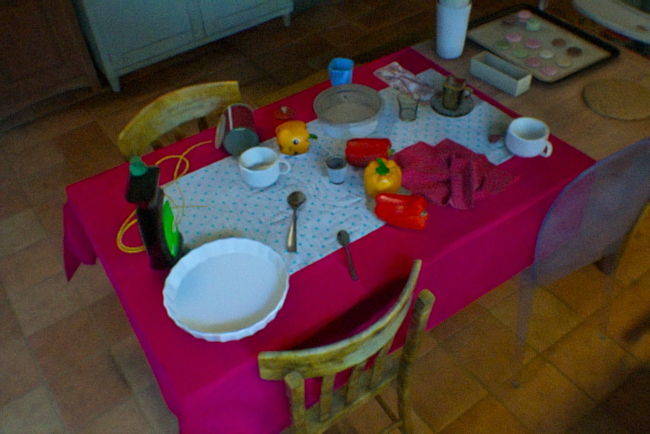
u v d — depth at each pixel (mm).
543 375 1931
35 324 2183
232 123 1556
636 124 1597
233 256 1333
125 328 2150
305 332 1189
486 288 1539
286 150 1533
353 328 1275
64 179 2755
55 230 2523
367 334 1099
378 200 1364
